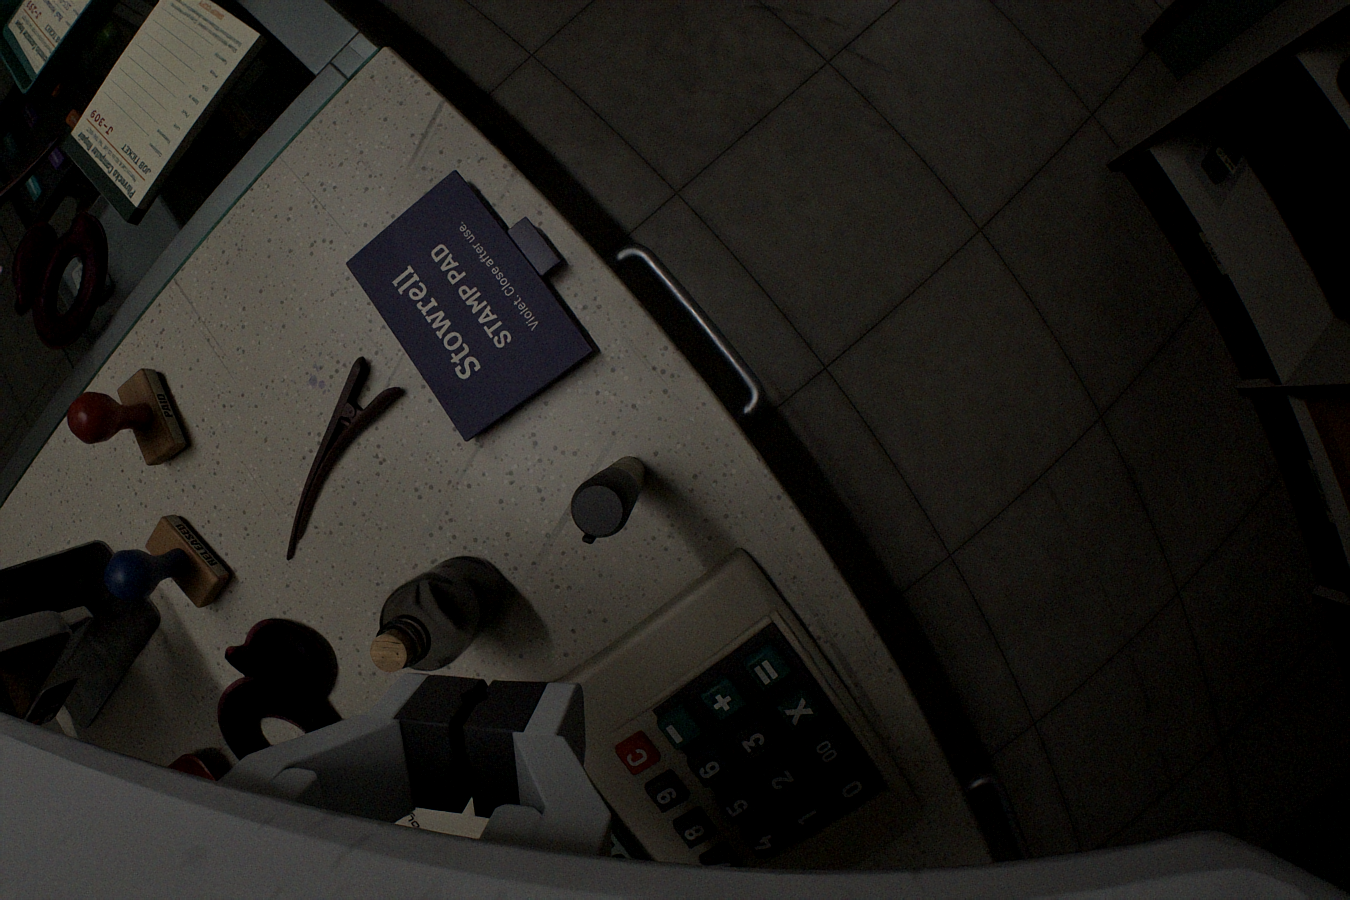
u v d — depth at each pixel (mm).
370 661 367
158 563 372
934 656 908
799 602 265
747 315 1031
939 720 902
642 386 292
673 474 289
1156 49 530
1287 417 446
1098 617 743
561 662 319
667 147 1059
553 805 72
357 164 346
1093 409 738
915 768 239
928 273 873
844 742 237
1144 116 589
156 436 400
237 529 400
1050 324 769
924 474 908
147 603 436
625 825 281
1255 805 484
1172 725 635
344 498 366
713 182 1031
